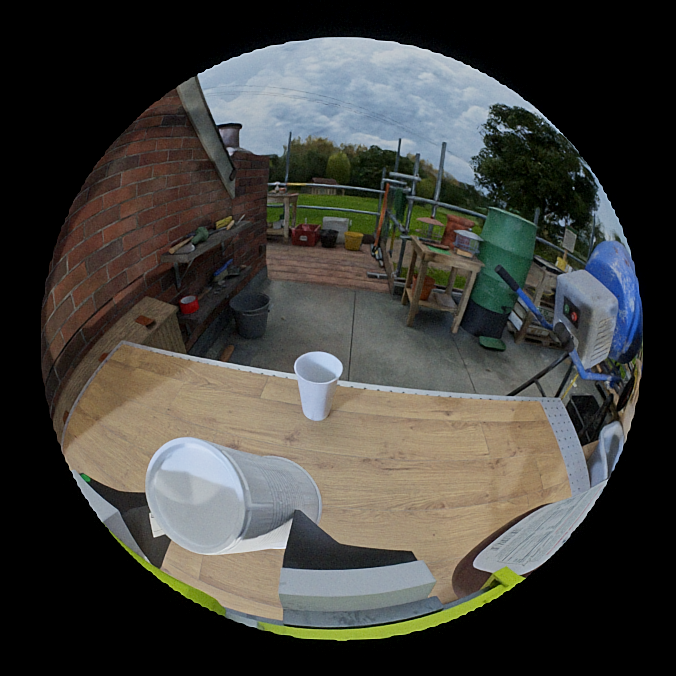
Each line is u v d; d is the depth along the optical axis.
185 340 1.367
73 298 0.472
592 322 0.509
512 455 0.367
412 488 0.326
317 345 1.946
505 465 0.351
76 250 0.423
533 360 2.069
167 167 0.804
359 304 2.556
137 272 0.855
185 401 0.407
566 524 0.055
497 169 17.038
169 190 0.898
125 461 0.270
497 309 2.073
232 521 0.062
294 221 4.332
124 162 0.486
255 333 1.909
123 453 0.280
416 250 2.107
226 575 0.181
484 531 0.253
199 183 1.136
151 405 0.380
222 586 0.162
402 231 2.553
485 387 1.720
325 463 0.354
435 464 0.361
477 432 0.415
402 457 0.372
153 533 0.053
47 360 0.301
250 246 2.150
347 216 22.661
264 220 2.350
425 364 1.884
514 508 0.276
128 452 0.286
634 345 0.384
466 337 2.269
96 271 0.587
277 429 0.395
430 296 2.427
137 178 0.635
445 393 0.498
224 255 1.702
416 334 2.212
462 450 0.383
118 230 0.652
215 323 1.740
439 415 0.448
